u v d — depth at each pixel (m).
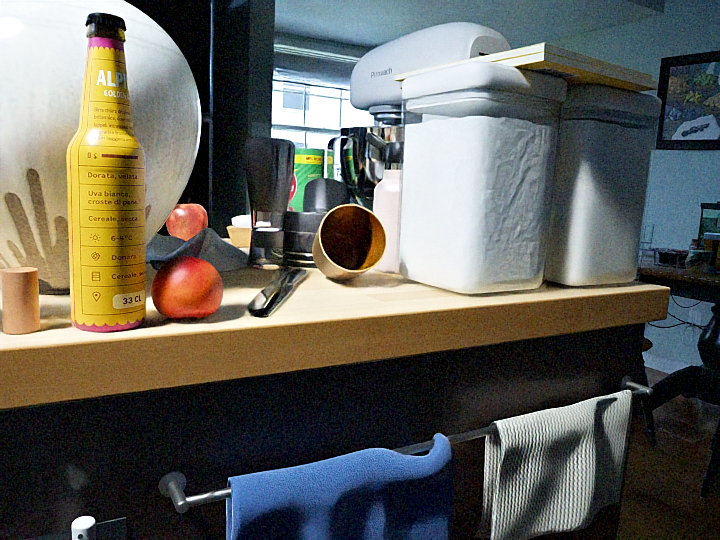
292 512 0.453
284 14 3.697
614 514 0.777
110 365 0.398
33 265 0.502
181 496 0.423
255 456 0.483
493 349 0.607
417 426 0.569
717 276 2.089
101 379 0.396
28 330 0.394
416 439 0.571
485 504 0.603
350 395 0.523
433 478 0.517
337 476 0.475
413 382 0.558
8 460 0.386
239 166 2.294
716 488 2.000
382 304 0.550
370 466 0.492
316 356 0.481
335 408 0.517
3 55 0.421
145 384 0.412
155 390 0.417
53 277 0.514
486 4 3.301
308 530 0.463
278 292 0.565
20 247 0.486
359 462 0.489
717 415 2.692
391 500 0.510
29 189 0.452
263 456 0.487
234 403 0.466
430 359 0.565
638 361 0.749
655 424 2.560
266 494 0.441
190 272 0.437
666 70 3.240
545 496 0.618
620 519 1.789
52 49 0.431
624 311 0.691
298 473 0.463
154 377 0.415
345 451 0.529
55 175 0.451
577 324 0.649
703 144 3.080
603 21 3.494
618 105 0.655
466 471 0.615
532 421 0.598
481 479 0.629
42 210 0.465
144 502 0.440
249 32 2.145
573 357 0.678
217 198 2.586
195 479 0.458
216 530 0.474
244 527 0.430
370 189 0.999
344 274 0.629
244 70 2.207
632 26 3.451
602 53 3.647
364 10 3.536
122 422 0.422
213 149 2.620
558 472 0.623
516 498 0.592
